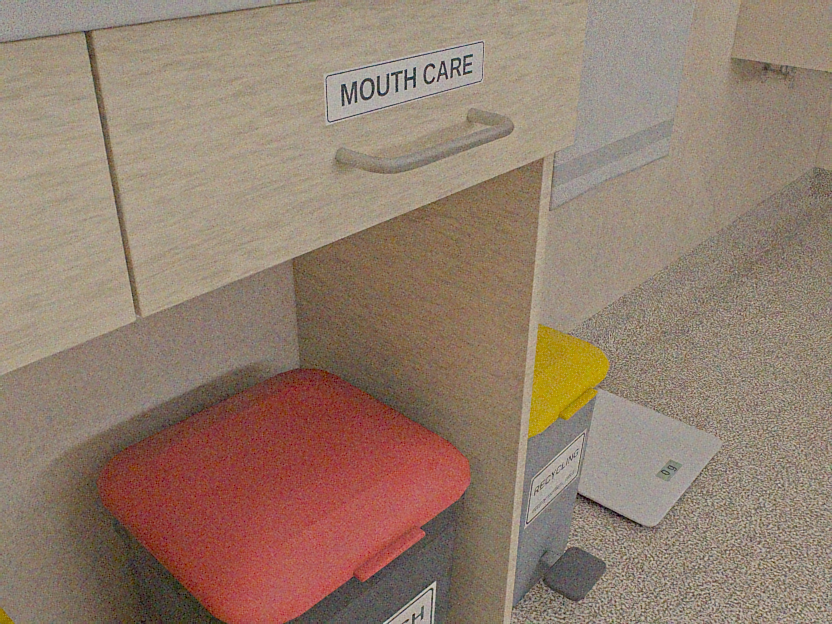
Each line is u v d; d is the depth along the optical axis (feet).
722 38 5.836
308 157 1.573
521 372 2.704
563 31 2.081
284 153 1.525
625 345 6.028
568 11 2.068
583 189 4.356
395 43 1.647
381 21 1.598
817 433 5.098
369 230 2.973
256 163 1.484
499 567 3.159
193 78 1.329
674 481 4.573
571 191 4.265
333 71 1.549
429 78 1.756
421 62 1.721
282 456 2.662
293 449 2.694
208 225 1.449
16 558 2.854
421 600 2.759
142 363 2.980
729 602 3.920
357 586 2.394
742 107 6.565
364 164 1.578
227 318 3.215
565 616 3.842
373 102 1.653
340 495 2.498
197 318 3.103
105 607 3.239
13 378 2.621
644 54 4.376
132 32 1.226
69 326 1.310
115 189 1.307
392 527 2.426
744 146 6.894
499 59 1.921
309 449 2.694
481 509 3.107
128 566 3.258
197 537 2.360
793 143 7.867
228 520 2.400
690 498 4.566
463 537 3.249
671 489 4.514
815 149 8.487
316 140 1.574
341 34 1.533
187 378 3.164
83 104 1.206
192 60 1.317
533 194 2.410
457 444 3.066
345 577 2.303
